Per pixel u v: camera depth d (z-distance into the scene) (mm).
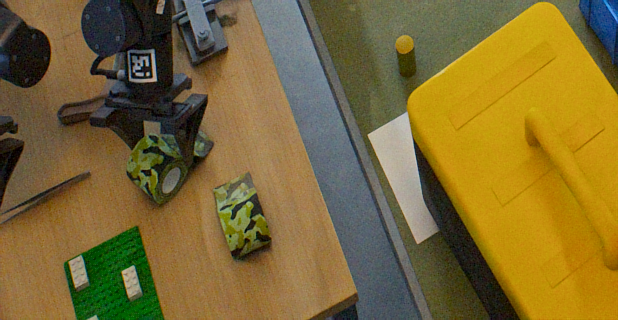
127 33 1406
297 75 2621
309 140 2546
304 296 1519
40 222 1569
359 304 2373
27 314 1510
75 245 1554
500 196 1366
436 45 1692
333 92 1676
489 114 1415
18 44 1394
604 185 1369
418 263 1538
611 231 1289
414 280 1528
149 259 1544
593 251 1332
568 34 1462
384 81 1665
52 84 1667
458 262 1539
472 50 1457
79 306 1513
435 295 1518
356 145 1619
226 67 1678
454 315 1505
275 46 2657
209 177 1598
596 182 1371
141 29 1435
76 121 1637
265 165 1606
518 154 1390
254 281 1528
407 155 1611
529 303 1307
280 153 1614
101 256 1545
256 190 1588
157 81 1489
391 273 2404
